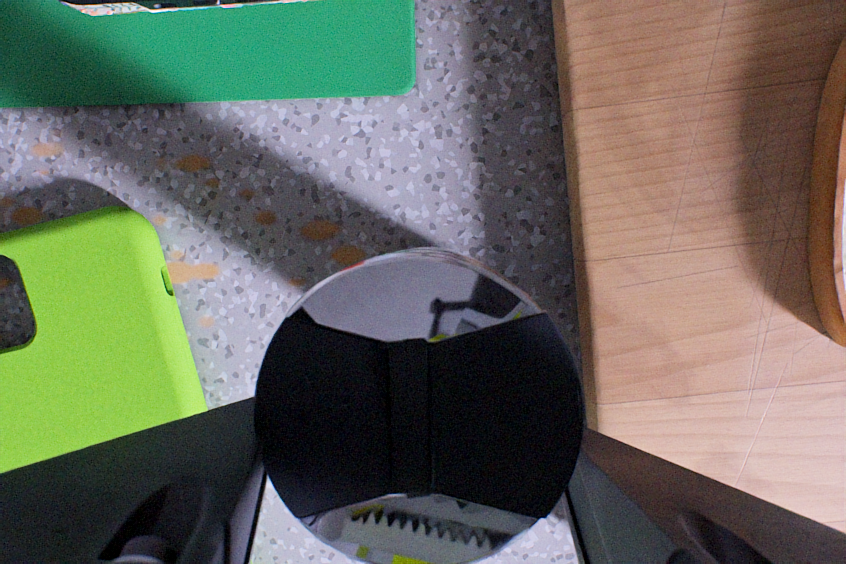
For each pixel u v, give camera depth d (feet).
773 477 0.628
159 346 0.665
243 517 0.266
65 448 0.683
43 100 0.671
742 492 0.320
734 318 0.612
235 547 0.251
